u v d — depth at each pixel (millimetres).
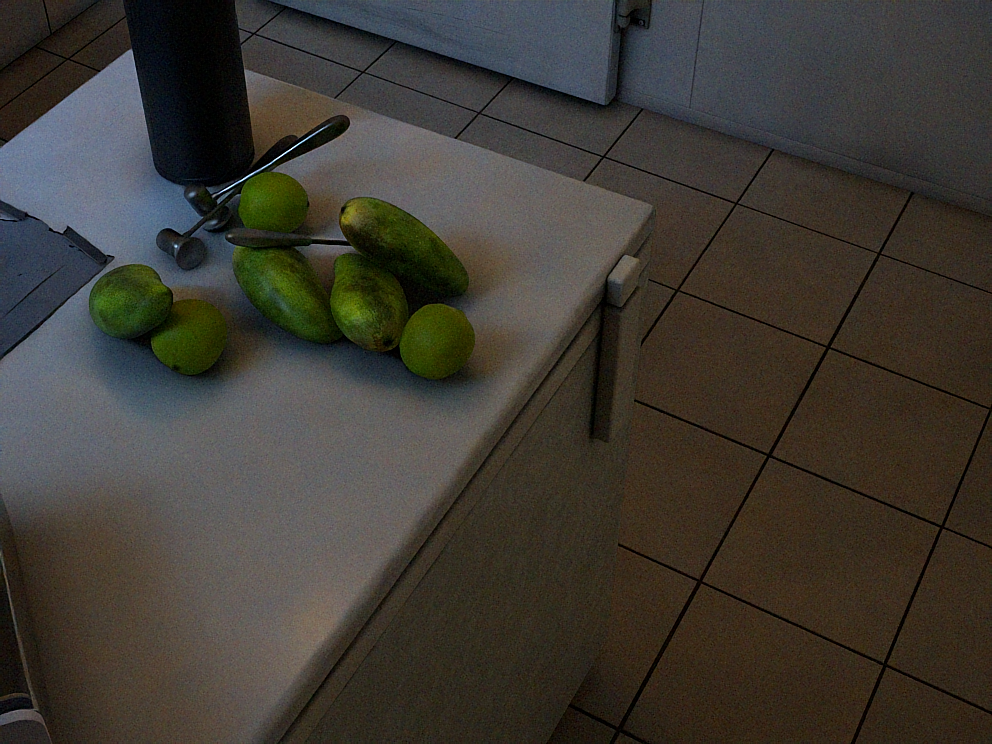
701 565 2319
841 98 2947
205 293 1469
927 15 2748
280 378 1386
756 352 2663
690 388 2596
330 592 1212
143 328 1336
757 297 2768
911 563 2328
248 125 1588
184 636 1179
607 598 2043
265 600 1205
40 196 1575
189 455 1316
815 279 2807
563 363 1475
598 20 3035
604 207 1576
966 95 2812
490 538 1456
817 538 2361
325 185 1596
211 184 1587
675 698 2146
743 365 2638
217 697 1140
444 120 3156
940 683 2171
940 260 2852
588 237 1540
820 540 2358
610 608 2258
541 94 3231
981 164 2889
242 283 1426
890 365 2644
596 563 1909
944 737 2106
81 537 1249
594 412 1636
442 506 1296
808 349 2670
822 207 2963
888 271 2827
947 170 2934
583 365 1538
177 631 1183
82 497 1280
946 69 2798
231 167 1586
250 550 1242
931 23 2754
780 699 2147
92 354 1406
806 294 2776
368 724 1321
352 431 1340
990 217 2948
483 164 1626
